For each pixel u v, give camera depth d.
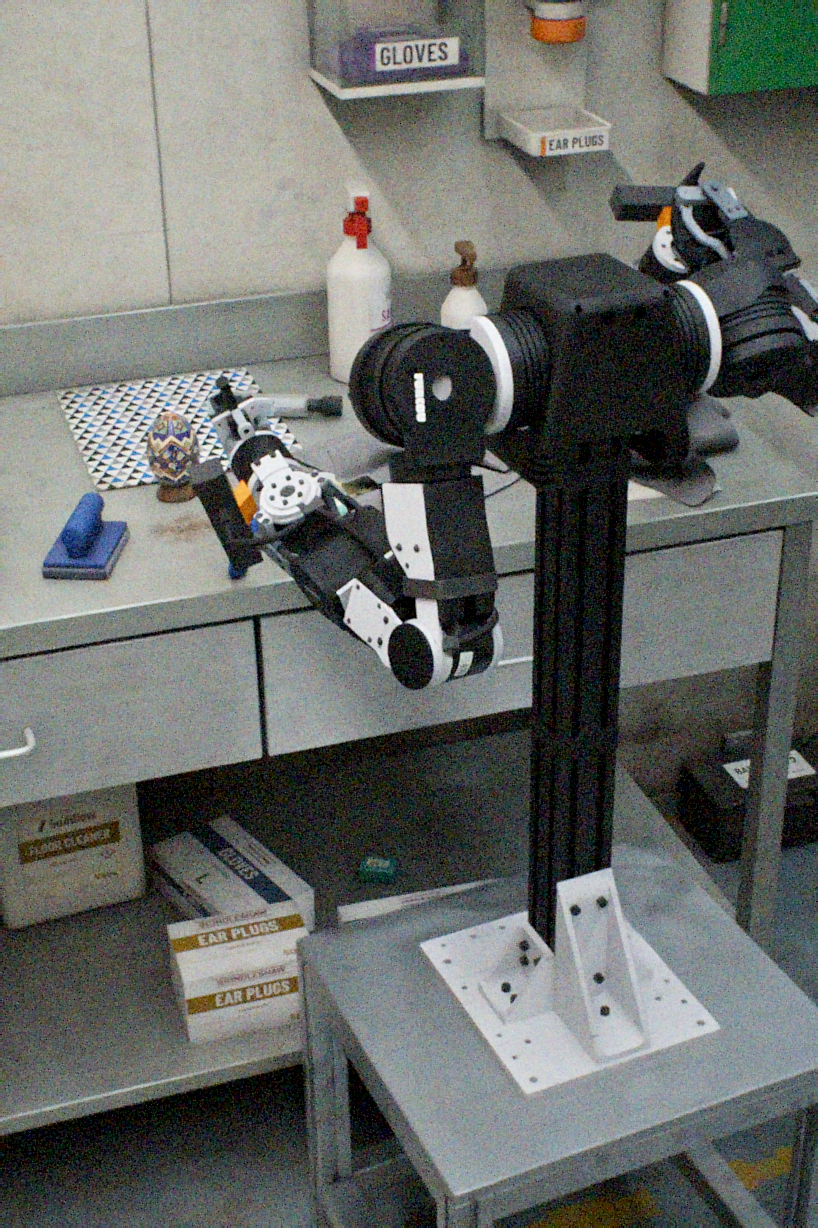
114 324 2.278
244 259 2.310
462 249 2.266
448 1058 1.796
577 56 2.315
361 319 2.247
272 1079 2.445
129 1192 2.272
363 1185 2.124
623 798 2.589
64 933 2.341
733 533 1.977
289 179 2.281
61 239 2.224
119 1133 2.362
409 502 1.482
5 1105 2.070
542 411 1.493
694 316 1.530
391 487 1.496
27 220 2.200
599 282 1.494
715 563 1.994
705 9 2.229
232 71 2.197
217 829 2.426
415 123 2.300
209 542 1.903
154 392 2.269
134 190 2.225
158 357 2.316
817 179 2.520
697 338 1.531
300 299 2.342
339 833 2.525
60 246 2.228
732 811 2.808
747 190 2.493
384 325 2.266
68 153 2.180
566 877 1.766
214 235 2.283
